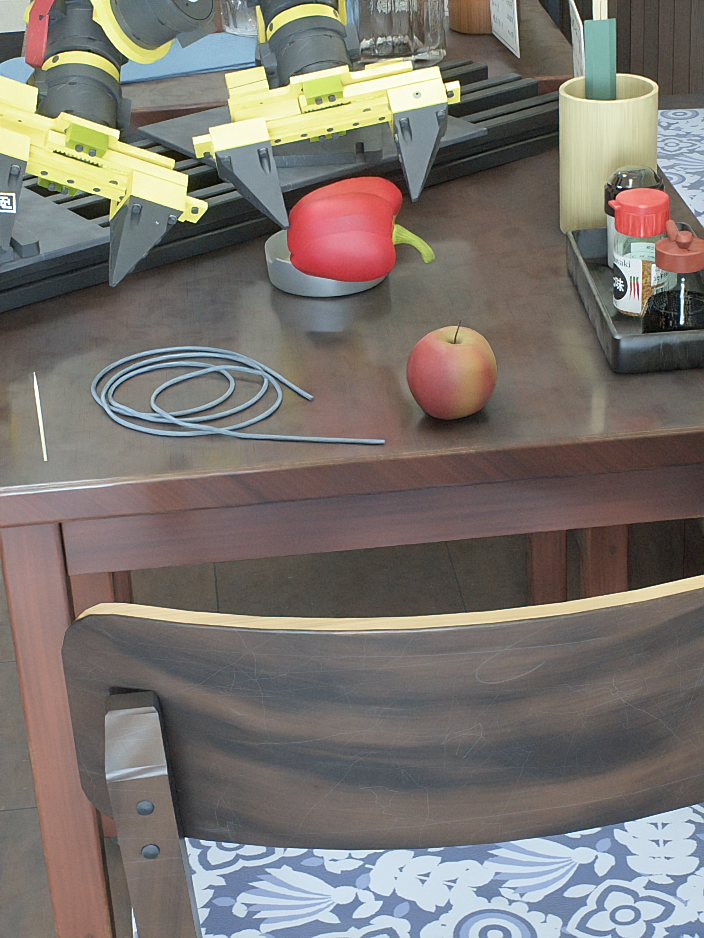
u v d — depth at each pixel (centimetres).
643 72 367.1
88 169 146.3
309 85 152.6
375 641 98.6
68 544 141.6
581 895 129.5
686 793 107.7
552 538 240.1
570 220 170.2
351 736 102.1
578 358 149.5
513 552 266.2
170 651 100.9
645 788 106.5
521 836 106.4
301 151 176.9
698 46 326.4
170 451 139.1
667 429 138.6
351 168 175.8
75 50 149.2
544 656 99.9
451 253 169.3
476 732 102.0
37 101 148.2
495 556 265.5
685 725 105.0
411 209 179.2
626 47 378.7
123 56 154.2
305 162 176.4
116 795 101.9
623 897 128.7
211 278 167.0
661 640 101.2
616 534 203.6
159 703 103.2
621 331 151.9
